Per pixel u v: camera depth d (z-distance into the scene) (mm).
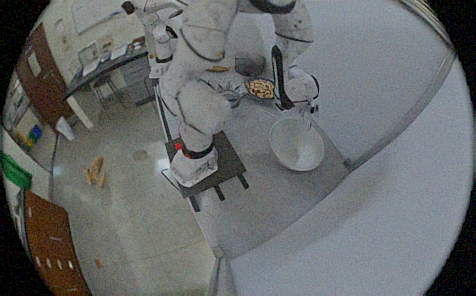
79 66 1094
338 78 619
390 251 68
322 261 160
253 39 1066
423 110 233
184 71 314
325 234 253
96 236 897
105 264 762
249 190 639
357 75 511
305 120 604
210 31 234
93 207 1053
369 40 359
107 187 1212
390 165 268
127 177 1316
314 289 105
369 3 234
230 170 651
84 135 1489
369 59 412
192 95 323
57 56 645
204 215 566
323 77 703
